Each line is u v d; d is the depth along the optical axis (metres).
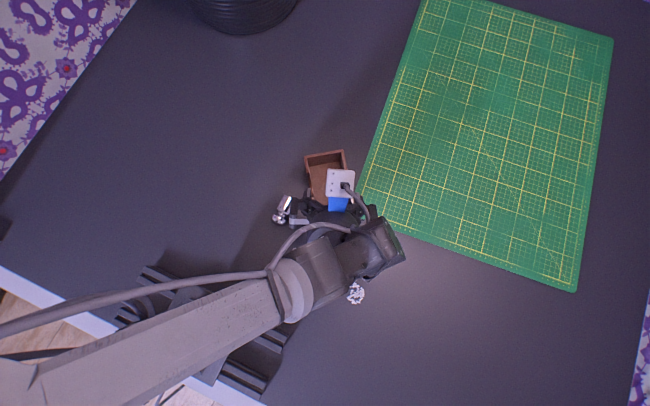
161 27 0.685
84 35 0.627
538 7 0.717
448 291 0.561
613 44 0.694
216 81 0.655
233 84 0.654
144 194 0.593
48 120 0.626
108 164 0.606
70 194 0.591
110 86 0.647
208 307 0.206
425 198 0.600
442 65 0.672
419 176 0.610
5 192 0.589
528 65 0.676
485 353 0.537
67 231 0.574
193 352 0.188
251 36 0.683
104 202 0.588
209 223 0.582
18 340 1.250
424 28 0.695
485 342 0.541
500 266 0.571
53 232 0.573
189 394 1.215
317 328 0.541
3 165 0.589
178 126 0.628
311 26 0.693
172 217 0.584
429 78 0.664
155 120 0.631
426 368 0.529
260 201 0.594
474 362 0.533
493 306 0.556
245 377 0.494
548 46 0.689
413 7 0.711
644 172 0.623
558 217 0.595
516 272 0.569
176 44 0.675
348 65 0.670
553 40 0.693
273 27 0.690
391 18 0.702
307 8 0.704
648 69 0.682
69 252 0.565
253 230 0.581
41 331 1.260
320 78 0.661
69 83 0.639
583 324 0.551
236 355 0.529
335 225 0.318
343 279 0.288
